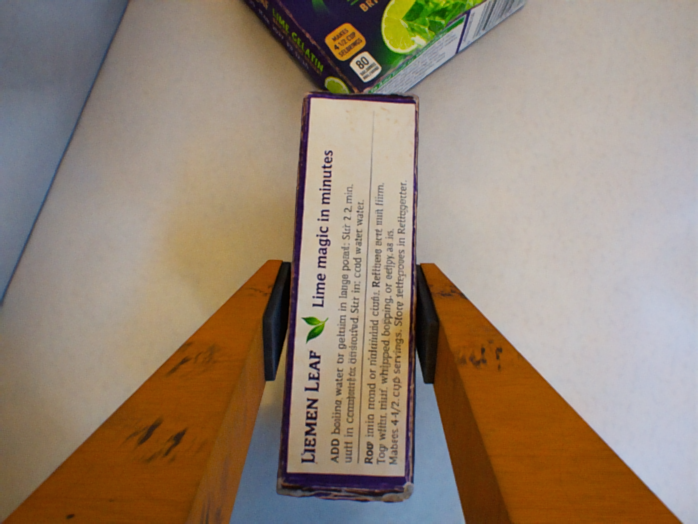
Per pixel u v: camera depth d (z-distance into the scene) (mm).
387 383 111
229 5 205
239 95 198
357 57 172
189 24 203
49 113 176
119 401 177
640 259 194
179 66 199
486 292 189
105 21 191
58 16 167
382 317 113
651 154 202
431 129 199
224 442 73
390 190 118
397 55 172
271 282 118
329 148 119
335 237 116
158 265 186
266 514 173
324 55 174
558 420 73
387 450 109
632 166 200
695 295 192
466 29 190
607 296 191
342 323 113
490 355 90
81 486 60
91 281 183
